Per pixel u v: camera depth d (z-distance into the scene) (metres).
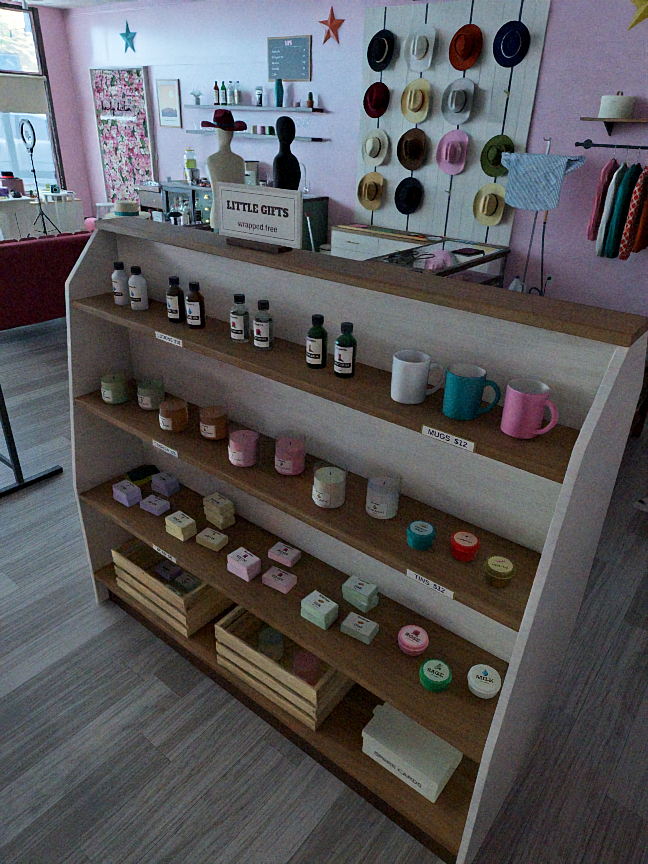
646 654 2.227
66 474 3.181
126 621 2.279
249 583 1.740
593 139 5.257
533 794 1.743
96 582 2.309
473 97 5.735
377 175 6.641
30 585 2.432
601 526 1.493
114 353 2.048
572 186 5.493
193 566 1.797
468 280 4.556
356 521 1.424
